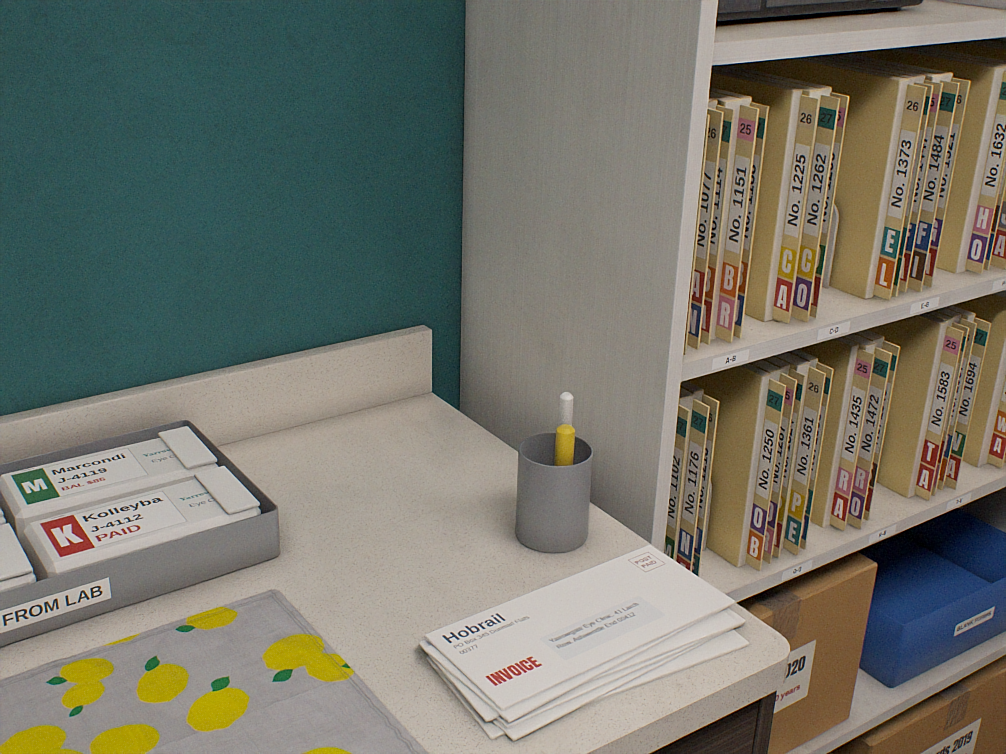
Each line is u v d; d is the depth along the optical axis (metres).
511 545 1.088
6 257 1.079
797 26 1.125
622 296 1.137
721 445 1.333
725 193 1.106
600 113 1.107
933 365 1.437
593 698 0.886
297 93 1.184
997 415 1.574
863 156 1.273
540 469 1.045
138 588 0.983
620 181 1.103
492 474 1.211
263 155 1.187
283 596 1.003
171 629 0.957
